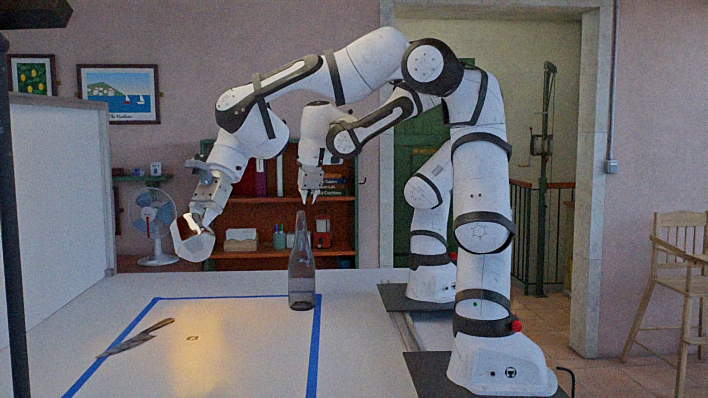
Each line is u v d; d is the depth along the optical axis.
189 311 1.879
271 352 1.536
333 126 1.637
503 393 1.181
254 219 3.382
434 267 1.818
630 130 3.552
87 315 1.844
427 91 1.152
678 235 3.446
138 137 3.274
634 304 3.688
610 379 3.389
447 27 5.558
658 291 3.694
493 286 1.197
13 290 0.688
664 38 3.505
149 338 1.629
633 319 3.700
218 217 3.361
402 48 1.205
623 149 3.561
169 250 3.364
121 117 3.244
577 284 3.768
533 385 1.199
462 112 1.174
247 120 1.246
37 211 1.768
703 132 3.599
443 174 1.748
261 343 1.599
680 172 3.615
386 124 1.634
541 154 4.899
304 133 1.715
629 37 3.483
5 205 0.675
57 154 1.909
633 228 3.628
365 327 1.722
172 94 3.265
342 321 1.776
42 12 0.631
